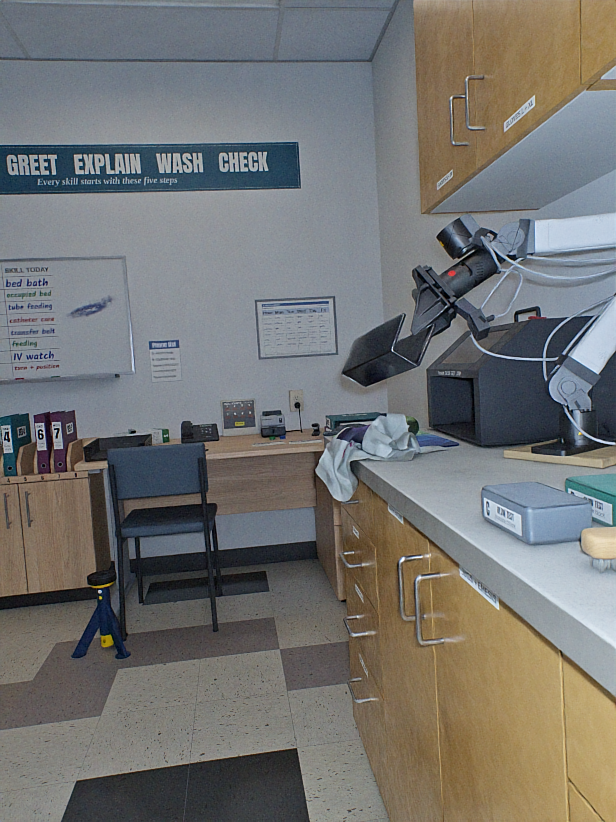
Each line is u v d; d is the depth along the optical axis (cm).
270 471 318.2
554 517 61.6
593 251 143.6
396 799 124.7
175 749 178.2
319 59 320.2
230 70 317.3
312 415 335.8
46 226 311.7
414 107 262.1
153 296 320.6
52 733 190.7
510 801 68.2
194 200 319.7
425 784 102.2
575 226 106.1
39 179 309.5
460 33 130.7
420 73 156.6
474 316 107.9
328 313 332.4
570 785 55.0
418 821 108.6
